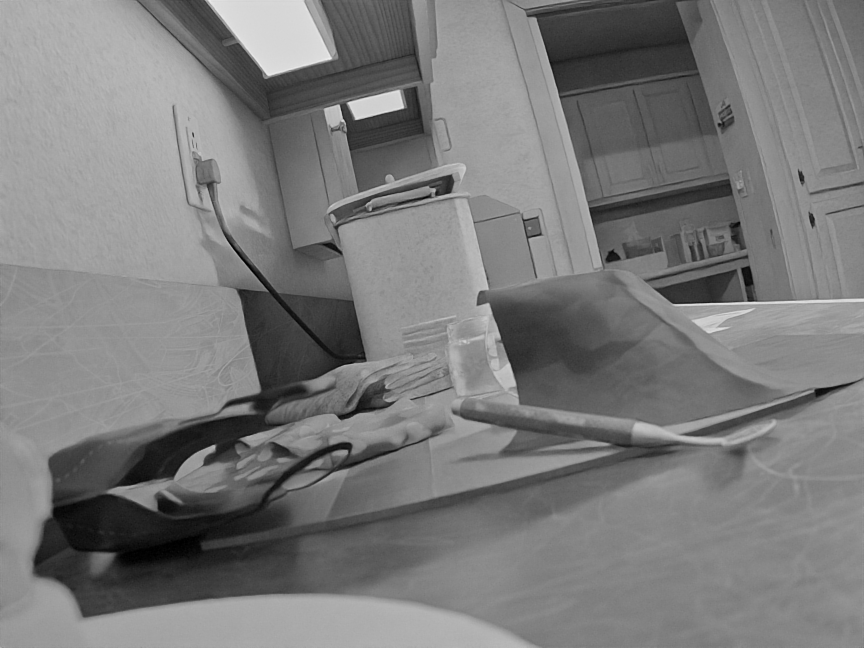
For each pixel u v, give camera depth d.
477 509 0.272
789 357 0.409
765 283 2.928
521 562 0.203
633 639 0.137
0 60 0.377
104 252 0.500
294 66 0.942
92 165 0.502
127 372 0.459
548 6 2.598
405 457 0.394
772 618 0.125
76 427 0.374
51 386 0.356
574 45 4.353
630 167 4.284
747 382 0.313
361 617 0.137
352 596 0.204
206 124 0.840
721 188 4.578
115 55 0.576
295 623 0.136
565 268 2.598
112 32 0.574
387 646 0.118
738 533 0.176
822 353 0.388
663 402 0.325
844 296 2.511
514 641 0.116
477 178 2.613
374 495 0.317
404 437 0.421
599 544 0.201
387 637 0.123
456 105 2.616
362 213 0.871
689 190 4.531
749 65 2.543
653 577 0.166
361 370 0.671
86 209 0.481
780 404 0.291
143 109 0.630
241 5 0.718
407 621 0.132
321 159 1.219
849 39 2.497
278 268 1.083
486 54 2.611
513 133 2.606
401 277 0.874
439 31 2.619
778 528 0.169
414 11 0.858
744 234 3.040
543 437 0.355
